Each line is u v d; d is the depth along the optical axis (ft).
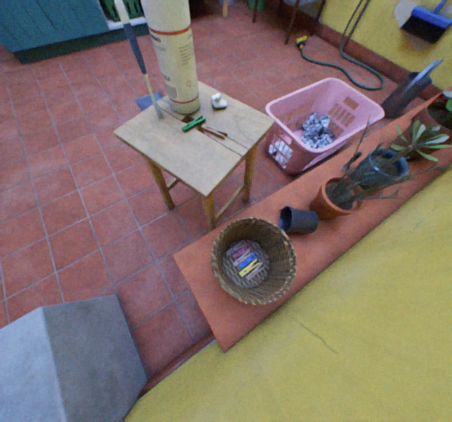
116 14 4.574
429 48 3.664
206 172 1.157
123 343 1.782
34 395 1.039
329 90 2.962
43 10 3.828
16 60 4.122
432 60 3.710
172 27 0.900
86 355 1.346
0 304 2.060
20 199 2.633
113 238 2.437
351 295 0.927
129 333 1.954
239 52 4.642
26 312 2.036
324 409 0.494
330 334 0.757
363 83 4.249
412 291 0.684
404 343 0.520
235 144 1.271
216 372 1.099
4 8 3.339
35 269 2.233
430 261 0.777
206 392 0.963
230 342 1.317
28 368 1.089
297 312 1.144
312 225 1.500
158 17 0.863
